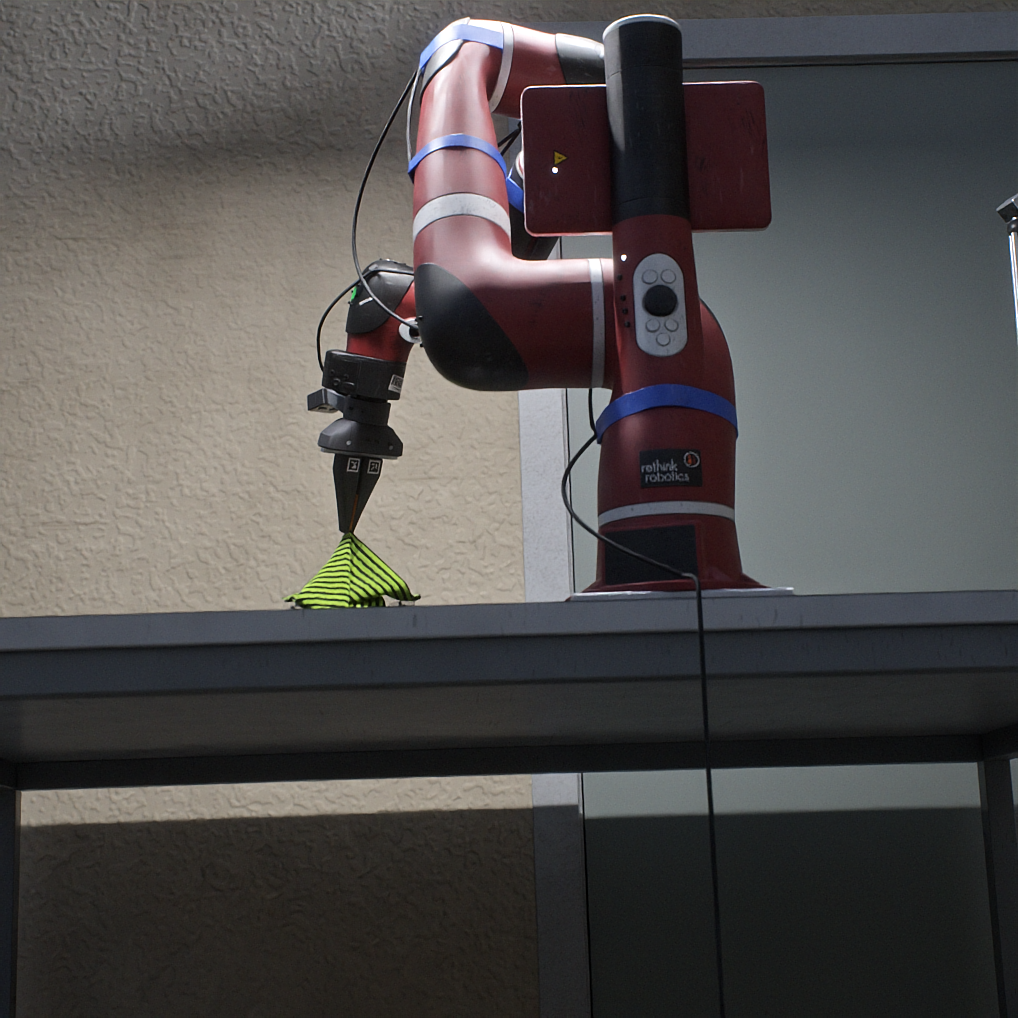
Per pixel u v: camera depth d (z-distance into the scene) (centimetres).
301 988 307.1
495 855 312.0
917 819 316.6
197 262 330.7
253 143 335.3
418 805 313.3
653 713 255.2
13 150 333.9
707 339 195.0
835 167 338.9
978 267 335.9
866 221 337.1
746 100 202.9
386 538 321.9
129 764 298.0
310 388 326.8
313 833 312.0
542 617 178.1
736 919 312.6
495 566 321.5
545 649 178.5
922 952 312.4
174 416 325.2
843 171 338.8
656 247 193.3
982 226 337.4
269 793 313.1
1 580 318.9
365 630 177.4
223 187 333.5
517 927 309.8
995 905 298.0
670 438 187.2
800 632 179.5
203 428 324.9
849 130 340.4
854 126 340.5
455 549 321.9
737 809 316.1
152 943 307.9
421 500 323.4
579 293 198.1
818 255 335.6
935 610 179.2
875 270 335.3
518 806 313.6
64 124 335.1
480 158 211.0
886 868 314.9
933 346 332.8
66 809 311.8
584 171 200.7
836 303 333.9
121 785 297.4
